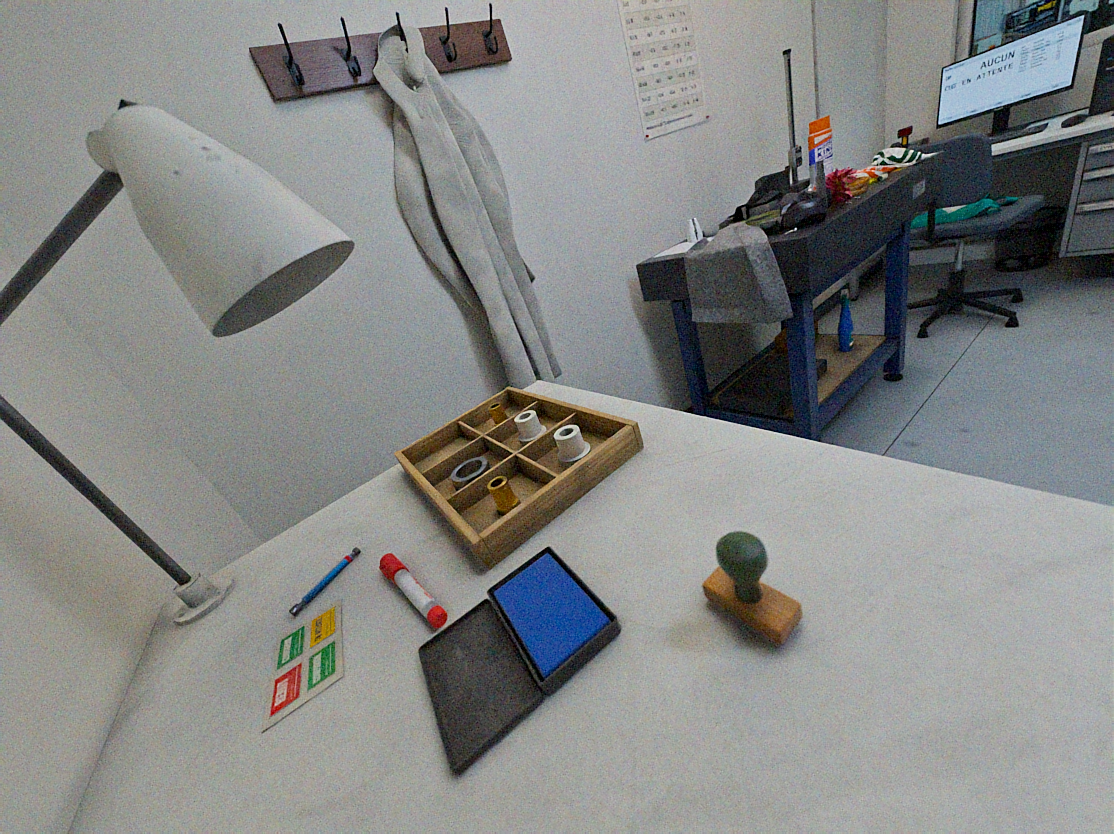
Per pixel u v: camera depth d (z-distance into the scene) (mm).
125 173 281
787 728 224
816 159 1637
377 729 304
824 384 1627
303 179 1016
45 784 333
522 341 1337
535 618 325
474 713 287
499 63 1227
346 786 276
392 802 258
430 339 1268
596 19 1376
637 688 268
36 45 757
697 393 1772
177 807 304
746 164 1954
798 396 1399
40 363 671
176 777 326
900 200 1337
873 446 1549
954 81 2215
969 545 275
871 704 221
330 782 282
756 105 1914
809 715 226
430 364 1283
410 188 1105
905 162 1427
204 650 453
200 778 318
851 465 370
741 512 366
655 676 270
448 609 384
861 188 1292
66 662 410
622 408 618
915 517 306
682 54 1607
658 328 1830
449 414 1350
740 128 1882
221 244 281
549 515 439
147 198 277
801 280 1123
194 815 294
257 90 938
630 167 1573
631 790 224
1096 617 221
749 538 259
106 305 869
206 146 292
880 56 2459
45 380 656
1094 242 1850
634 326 1745
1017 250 2280
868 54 2379
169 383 949
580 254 1520
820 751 212
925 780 191
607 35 1411
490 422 732
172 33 848
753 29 1807
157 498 753
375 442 1234
